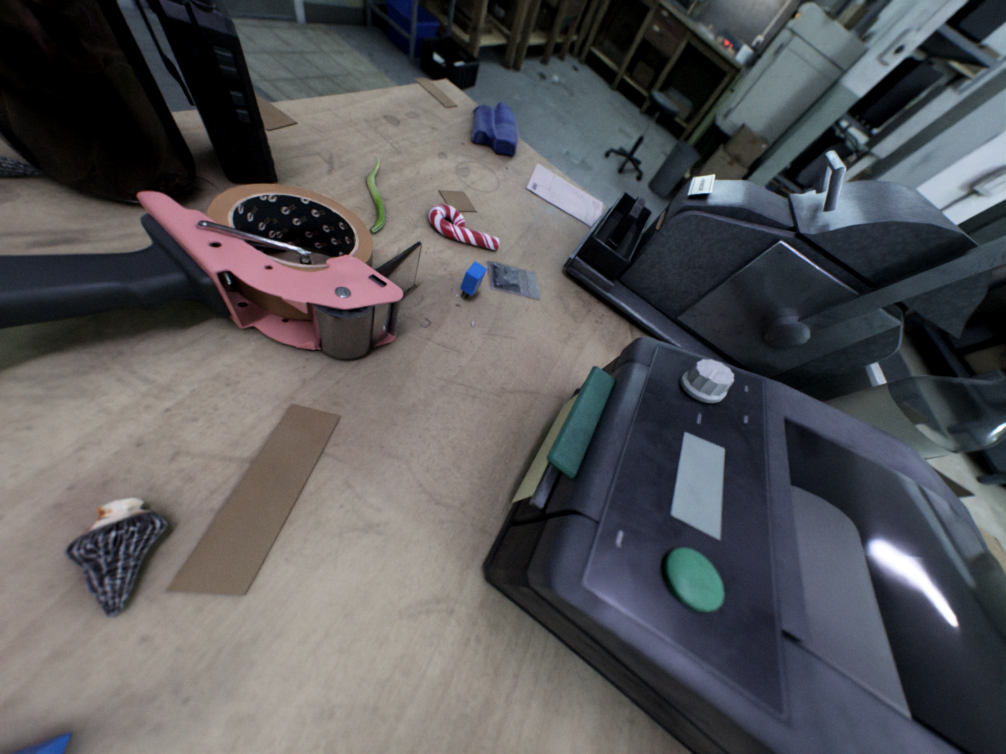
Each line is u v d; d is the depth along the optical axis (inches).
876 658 6.63
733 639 4.98
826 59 102.57
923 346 164.00
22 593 6.19
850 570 7.59
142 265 7.86
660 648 4.87
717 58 160.46
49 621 6.14
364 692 7.04
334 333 9.01
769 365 17.41
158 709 6.09
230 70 9.69
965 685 7.40
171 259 8.10
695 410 7.97
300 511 8.03
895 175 65.41
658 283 17.21
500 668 8.10
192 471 7.68
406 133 18.22
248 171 11.90
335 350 9.72
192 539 7.16
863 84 95.65
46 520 6.65
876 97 111.44
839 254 13.32
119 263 7.70
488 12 132.27
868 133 107.03
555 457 6.95
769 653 4.91
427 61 97.72
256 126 10.92
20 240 8.77
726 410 8.03
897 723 4.75
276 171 13.11
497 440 11.06
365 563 8.02
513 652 8.35
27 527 6.54
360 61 87.72
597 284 17.05
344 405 9.64
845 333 14.95
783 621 5.21
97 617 6.31
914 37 87.91
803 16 99.60
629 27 183.67
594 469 6.78
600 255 16.27
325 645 7.13
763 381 8.80
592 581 5.34
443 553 8.77
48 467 6.99
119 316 8.68
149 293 7.79
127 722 5.94
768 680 4.72
